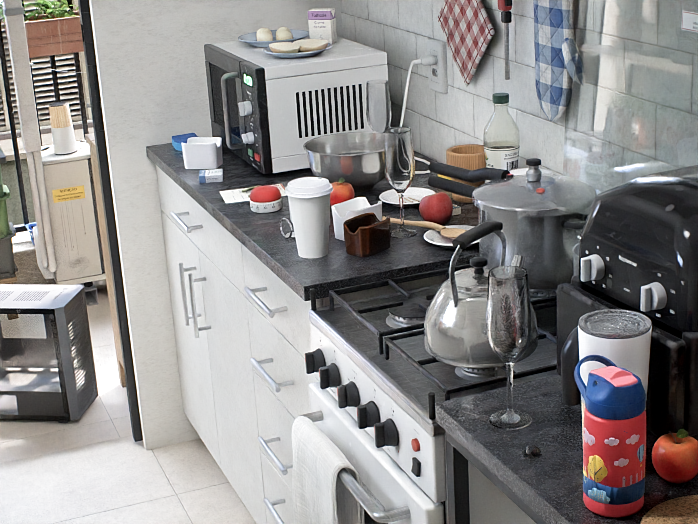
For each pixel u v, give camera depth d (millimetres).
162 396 3614
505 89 2657
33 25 4704
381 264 2346
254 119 2961
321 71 2947
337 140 2930
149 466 3547
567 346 1600
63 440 3735
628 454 1416
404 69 3138
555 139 2496
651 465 1559
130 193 3406
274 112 2933
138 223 3438
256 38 3272
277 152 2965
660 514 1431
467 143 2875
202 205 2883
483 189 2214
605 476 1429
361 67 2984
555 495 1505
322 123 2986
